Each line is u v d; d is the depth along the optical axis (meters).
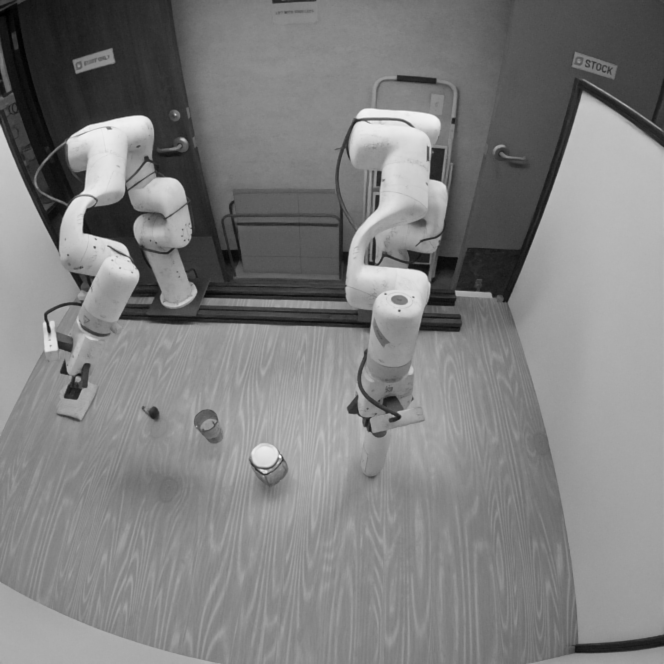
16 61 1.280
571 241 0.819
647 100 1.287
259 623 0.639
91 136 0.638
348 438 0.926
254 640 0.614
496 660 0.563
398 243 0.947
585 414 0.738
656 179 0.498
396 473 0.862
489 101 1.692
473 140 1.872
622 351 0.623
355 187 2.167
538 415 0.948
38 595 0.611
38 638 0.324
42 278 1.090
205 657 0.581
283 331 1.159
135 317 1.190
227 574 0.706
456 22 1.407
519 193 1.783
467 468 0.862
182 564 0.714
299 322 1.162
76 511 0.771
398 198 0.595
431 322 1.125
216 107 1.816
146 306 1.185
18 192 0.922
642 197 0.545
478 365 1.065
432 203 0.833
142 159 0.834
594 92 0.621
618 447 0.605
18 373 0.987
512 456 0.875
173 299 1.155
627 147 0.566
